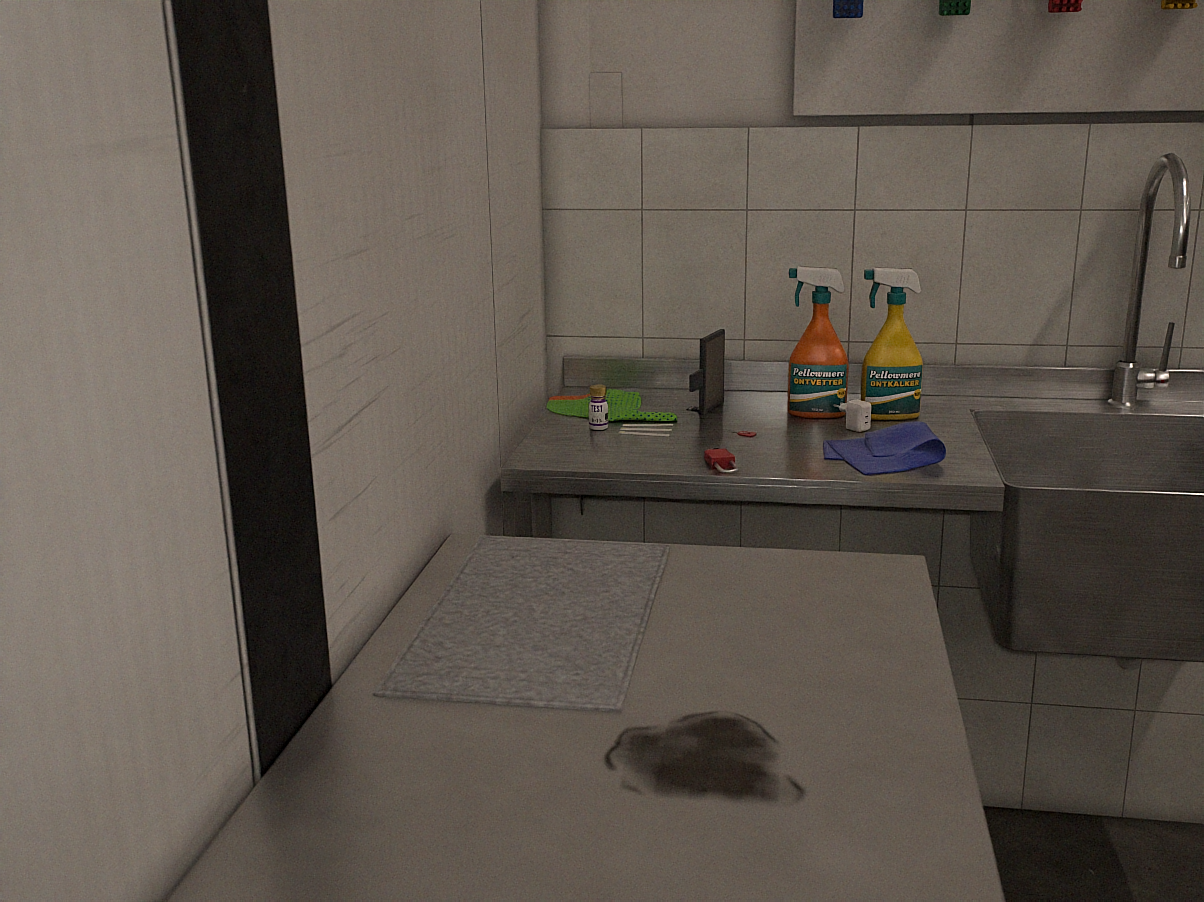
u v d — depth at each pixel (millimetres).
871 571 1630
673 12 2234
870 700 1300
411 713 1287
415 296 1608
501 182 2038
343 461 1374
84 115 866
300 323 1244
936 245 2263
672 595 1565
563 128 2328
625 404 2285
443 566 1667
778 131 2247
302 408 1249
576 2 2256
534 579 1610
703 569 1644
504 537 1756
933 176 2228
